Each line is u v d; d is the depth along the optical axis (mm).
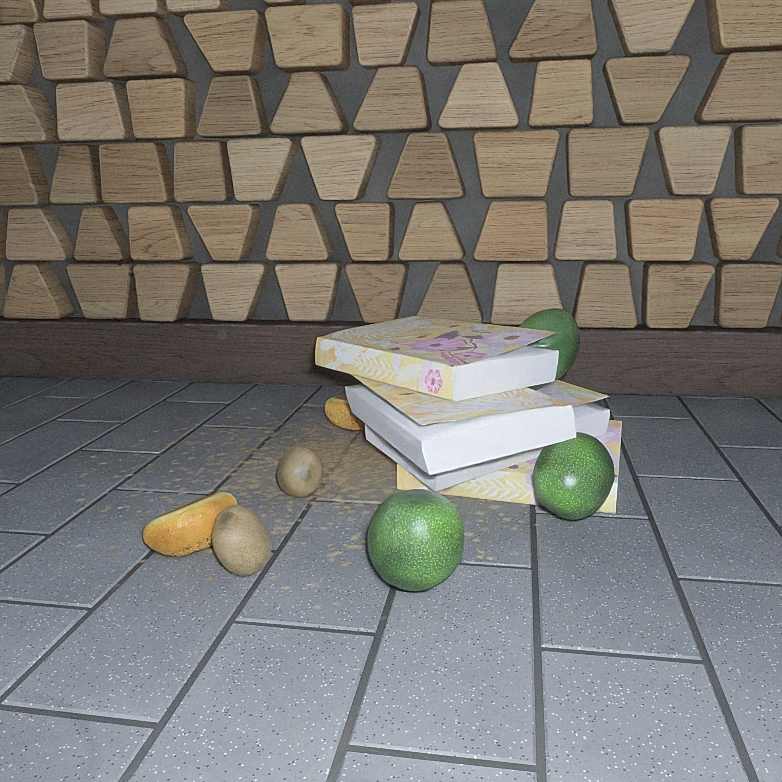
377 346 677
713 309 997
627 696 407
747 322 964
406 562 465
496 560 561
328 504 666
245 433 869
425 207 989
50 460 789
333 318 1092
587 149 933
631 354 987
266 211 1068
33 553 583
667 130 920
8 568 559
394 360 643
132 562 566
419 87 944
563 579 531
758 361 961
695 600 501
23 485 721
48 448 827
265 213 1069
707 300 996
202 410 965
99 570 554
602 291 971
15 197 1087
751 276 949
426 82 986
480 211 1017
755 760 359
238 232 1040
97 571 553
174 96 1011
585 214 963
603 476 571
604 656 443
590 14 898
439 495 484
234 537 522
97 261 1133
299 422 907
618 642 456
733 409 932
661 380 989
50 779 355
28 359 1146
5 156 1073
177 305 1080
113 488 714
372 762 363
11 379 1147
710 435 837
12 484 725
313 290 1056
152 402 1006
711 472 727
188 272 1065
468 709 399
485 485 666
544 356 655
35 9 1022
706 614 484
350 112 1012
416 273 1054
